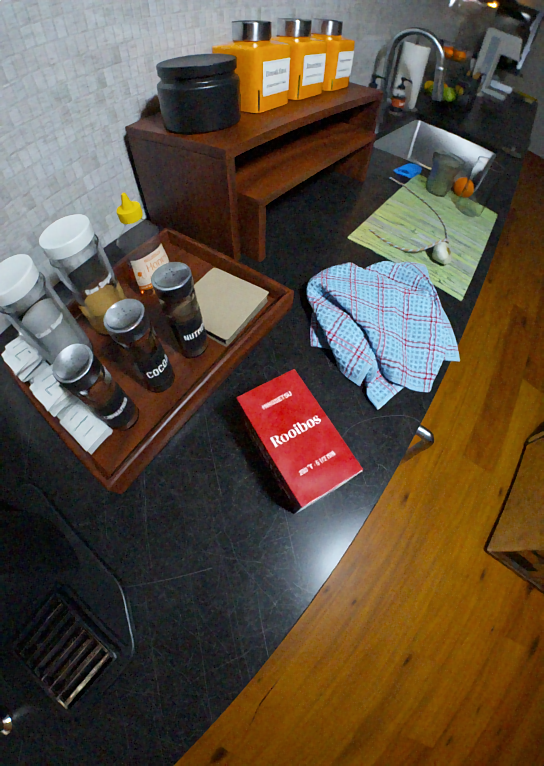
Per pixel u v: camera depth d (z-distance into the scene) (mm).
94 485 372
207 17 389
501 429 1353
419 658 919
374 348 442
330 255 574
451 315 521
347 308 451
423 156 1229
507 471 1258
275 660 926
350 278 494
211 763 723
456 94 1029
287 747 766
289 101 480
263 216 477
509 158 947
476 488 1225
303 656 934
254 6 428
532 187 2671
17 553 228
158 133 401
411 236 615
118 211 374
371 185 712
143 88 417
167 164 447
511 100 1695
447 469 1264
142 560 335
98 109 385
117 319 301
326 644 955
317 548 351
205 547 347
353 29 668
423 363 452
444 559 1094
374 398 434
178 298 337
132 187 545
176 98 341
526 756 667
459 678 869
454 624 973
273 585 330
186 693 267
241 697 856
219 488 380
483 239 637
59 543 304
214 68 314
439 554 1103
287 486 311
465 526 1152
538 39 1901
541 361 1549
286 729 801
